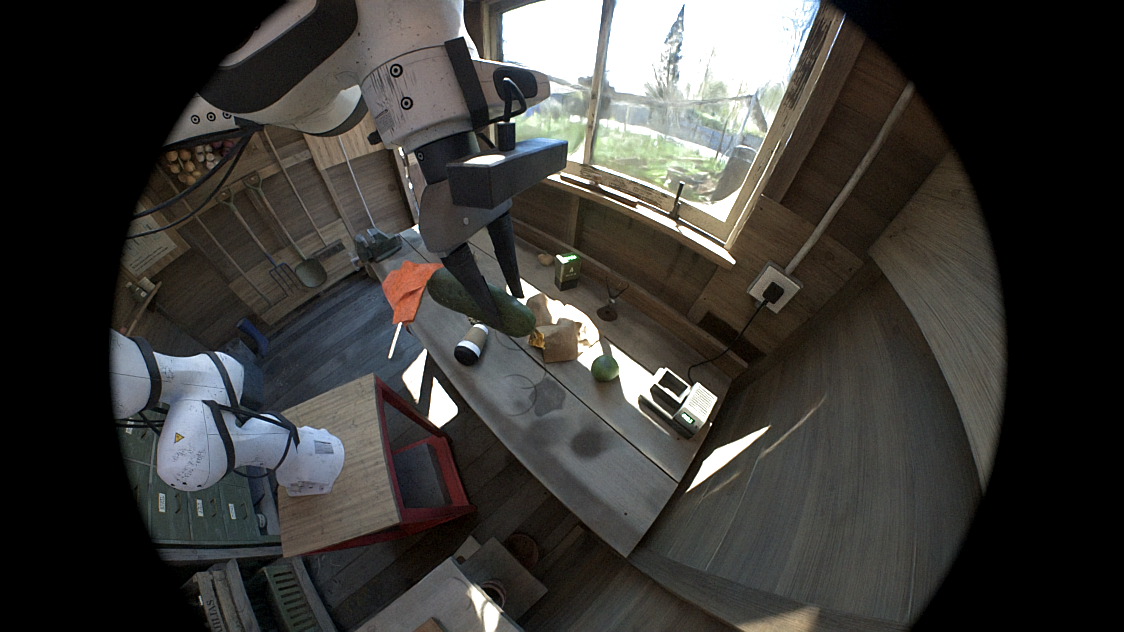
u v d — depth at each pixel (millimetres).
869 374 202
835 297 335
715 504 374
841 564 102
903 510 80
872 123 140
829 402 261
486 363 599
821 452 221
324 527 360
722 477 427
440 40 69
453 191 111
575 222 759
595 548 699
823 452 218
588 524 407
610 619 307
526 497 1124
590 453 492
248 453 225
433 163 132
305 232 1370
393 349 1563
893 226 183
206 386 174
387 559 835
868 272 260
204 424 156
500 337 649
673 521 458
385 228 1960
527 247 919
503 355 617
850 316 302
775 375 504
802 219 308
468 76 88
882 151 154
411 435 1239
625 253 752
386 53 63
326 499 397
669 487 454
